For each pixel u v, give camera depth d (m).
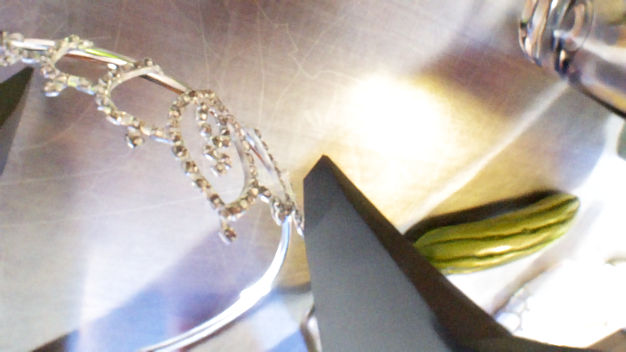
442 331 0.067
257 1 0.182
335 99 0.209
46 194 0.168
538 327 0.421
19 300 0.174
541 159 0.298
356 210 0.094
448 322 0.068
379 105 0.221
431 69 0.228
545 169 0.305
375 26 0.207
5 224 0.163
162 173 0.186
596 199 0.368
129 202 0.183
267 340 0.242
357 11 0.201
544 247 0.269
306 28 0.194
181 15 0.172
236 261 0.214
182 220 0.196
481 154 0.265
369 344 0.078
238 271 0.217
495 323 0.072
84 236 0.179
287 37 0.191
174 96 0.179
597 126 0.323
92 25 0.159
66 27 0.156
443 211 0.267
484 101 0.252
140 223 0.188
